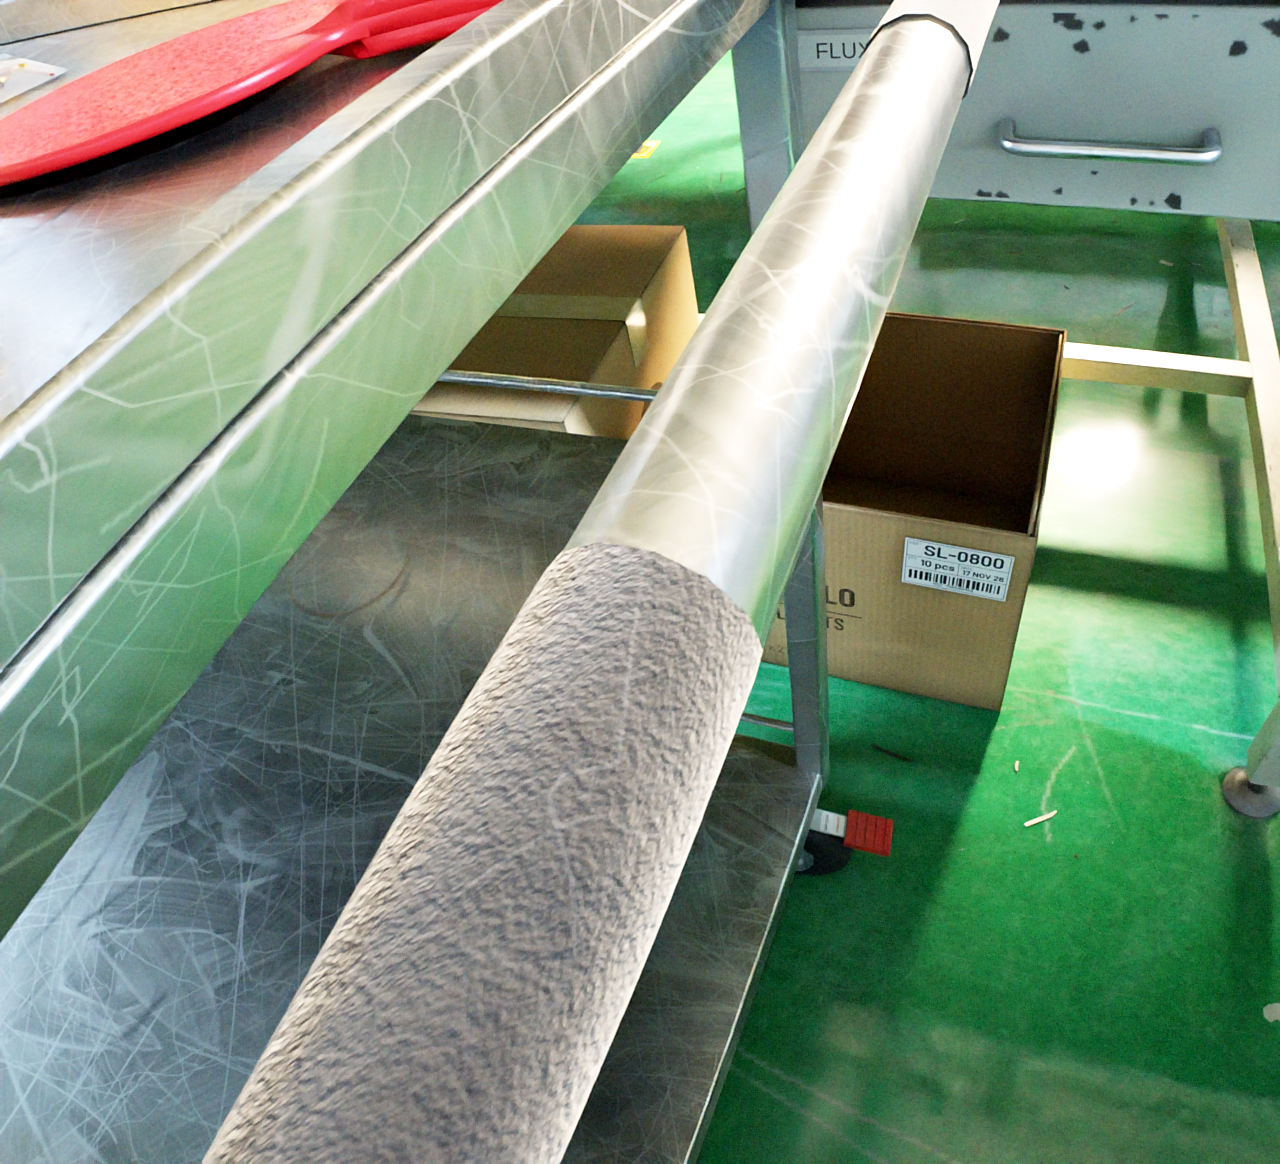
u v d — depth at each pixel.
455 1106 0.057
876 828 0.830
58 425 0.120
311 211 0.156
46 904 0.438
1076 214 1.669
